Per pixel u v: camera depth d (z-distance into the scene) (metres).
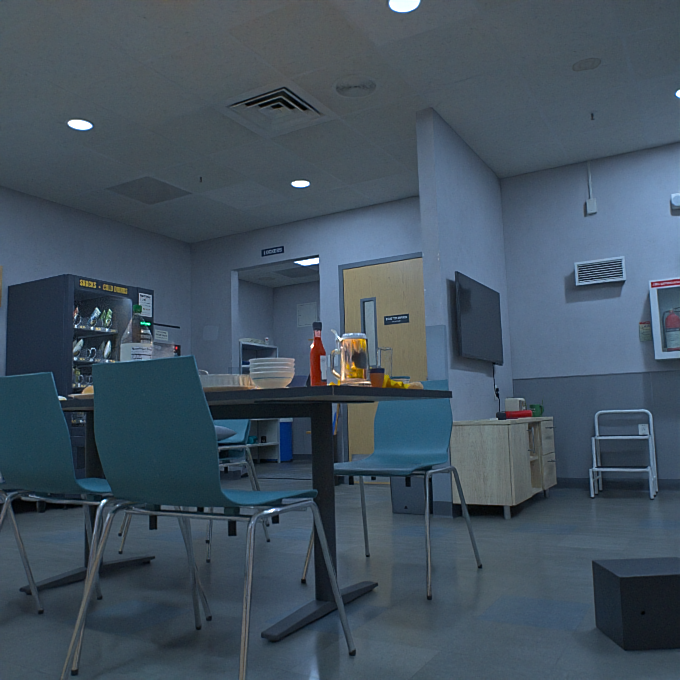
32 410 1.861
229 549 3.252
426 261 4.245
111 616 2.170
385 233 6.227
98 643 1.904
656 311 4.803
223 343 7.124
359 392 1.824
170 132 4.588
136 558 2.933
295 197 6.047
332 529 2.168
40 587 2.488
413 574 2.637
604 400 5.109
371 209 6.327
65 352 4.973
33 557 3.159
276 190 5.844
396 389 2.039
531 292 5.474
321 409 2.203
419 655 1.745
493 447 3.932
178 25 3.331
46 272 5.804
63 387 4.950
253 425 9.481
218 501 1.496
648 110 4.442
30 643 1.912
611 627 1.798
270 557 3.040
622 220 5.155
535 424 4.571
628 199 5.145
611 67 3.861
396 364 6.044
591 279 5.232
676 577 1.734
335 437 6.135
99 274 6.322
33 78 3.790
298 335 9.889
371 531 3.644
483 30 3.457
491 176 5.464
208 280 7.313
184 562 2.979
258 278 9.500
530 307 5.468
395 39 3.522
